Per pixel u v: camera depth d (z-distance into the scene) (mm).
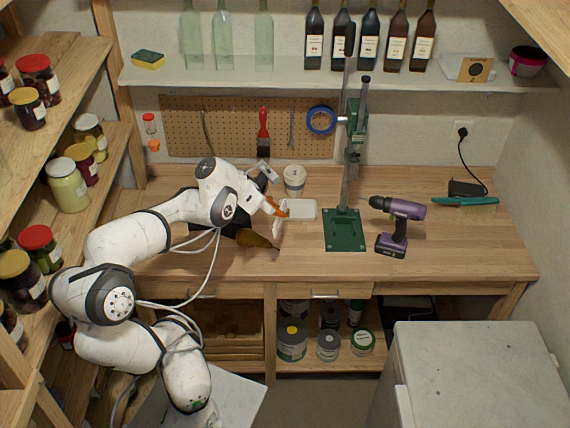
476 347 1511
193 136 1900
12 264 1097
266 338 1984
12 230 1381
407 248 1771
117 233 1007
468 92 1808
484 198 1896
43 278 1169
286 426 2157
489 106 1852
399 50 1543
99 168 1598
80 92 1315
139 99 1799
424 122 1896
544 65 1681
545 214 1672
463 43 1673
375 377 2342
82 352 986
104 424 1676
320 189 1999
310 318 2383
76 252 1327
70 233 1379
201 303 2376
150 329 1105
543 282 1681
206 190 1225
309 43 1526
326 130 1830
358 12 1592
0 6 926
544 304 1673
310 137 1916
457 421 1338
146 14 1581
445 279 1695
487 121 1899
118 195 2011
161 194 1948
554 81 1611
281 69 1612
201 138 1908
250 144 1933
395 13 1496
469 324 1573
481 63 1538
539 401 1387
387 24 1622
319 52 1551
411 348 1502
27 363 1039
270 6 1572
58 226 1398
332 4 1572
